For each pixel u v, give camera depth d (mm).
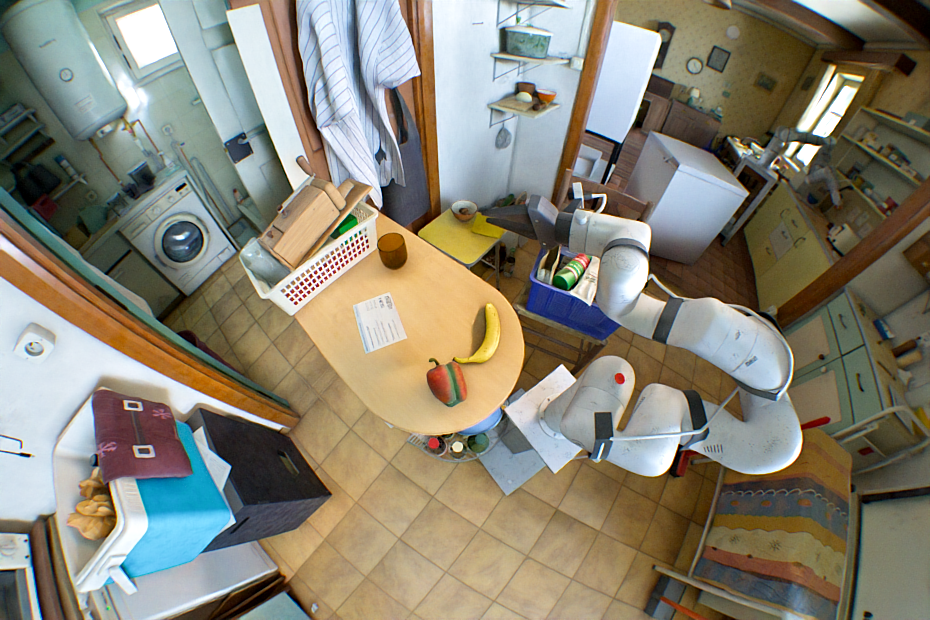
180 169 1197
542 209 411
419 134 997
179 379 554
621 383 395
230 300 1622
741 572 396
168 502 307
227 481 517
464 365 610
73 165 684
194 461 483
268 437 932
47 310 201
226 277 1748
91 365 310
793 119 1728
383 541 920
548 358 1437
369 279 742
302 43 393
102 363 337
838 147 923
